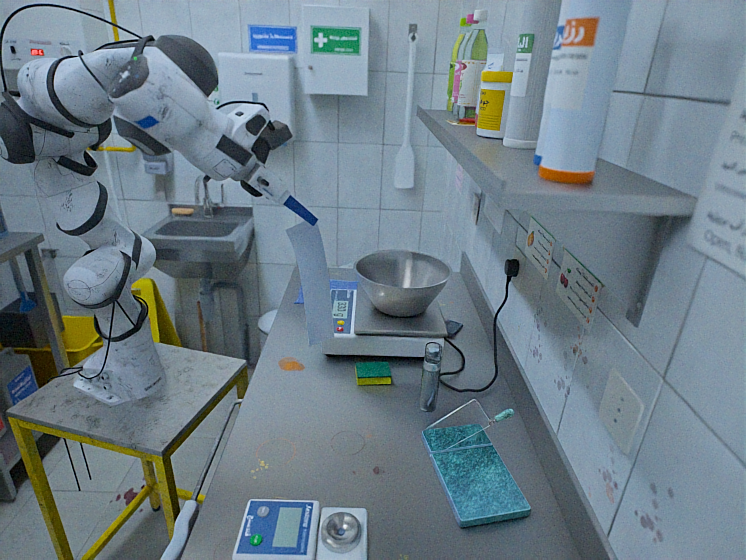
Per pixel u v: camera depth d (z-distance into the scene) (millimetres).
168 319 2323
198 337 2563
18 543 1620
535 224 996
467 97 1167
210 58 721
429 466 882
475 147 779
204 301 2221
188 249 1975
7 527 1673
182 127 629
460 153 735
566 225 569
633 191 526
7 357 1946
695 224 510
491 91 861
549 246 915
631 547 611
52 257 2365
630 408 618
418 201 2258
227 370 1325
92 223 1036
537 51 728
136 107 599
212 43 1978
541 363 940
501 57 940
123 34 1963
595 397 719
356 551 695
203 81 712
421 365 1181
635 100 638
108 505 1773
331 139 2139
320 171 2198
